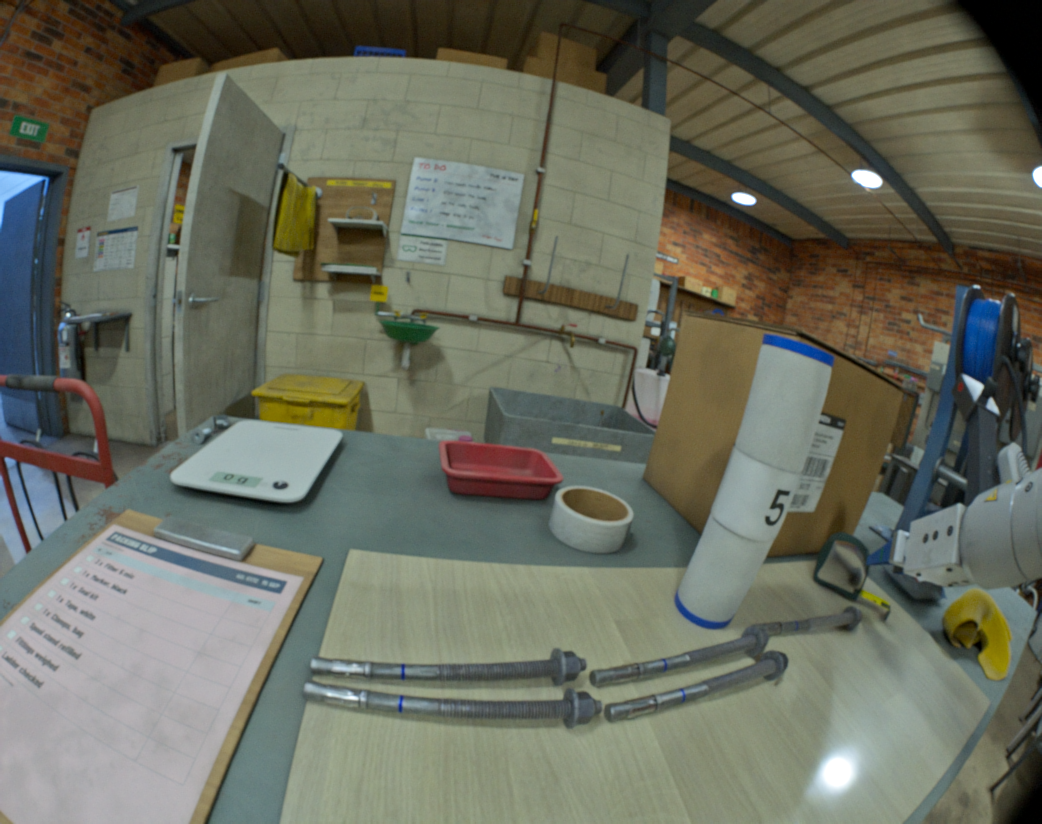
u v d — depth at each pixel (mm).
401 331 1859
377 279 2050
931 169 1243
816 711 196
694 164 3828
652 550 428
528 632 290
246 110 1205
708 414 482
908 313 2867
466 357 2257
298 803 137
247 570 293
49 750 91
